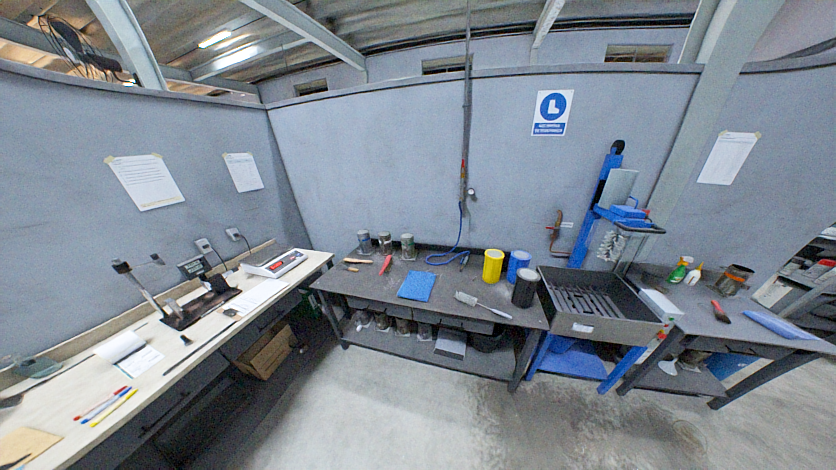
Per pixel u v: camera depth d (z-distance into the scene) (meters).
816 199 0.841
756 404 1.043
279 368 1.312
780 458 0.844
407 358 1.554
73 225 0.696
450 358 1.374
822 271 1.381
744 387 0.919
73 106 0.664
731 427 0.962
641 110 0.917
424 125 1.252
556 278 1.410
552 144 1.114
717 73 0.744
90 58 1.366
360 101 1.278
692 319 0.893
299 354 1.415
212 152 1.176
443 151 1.301
